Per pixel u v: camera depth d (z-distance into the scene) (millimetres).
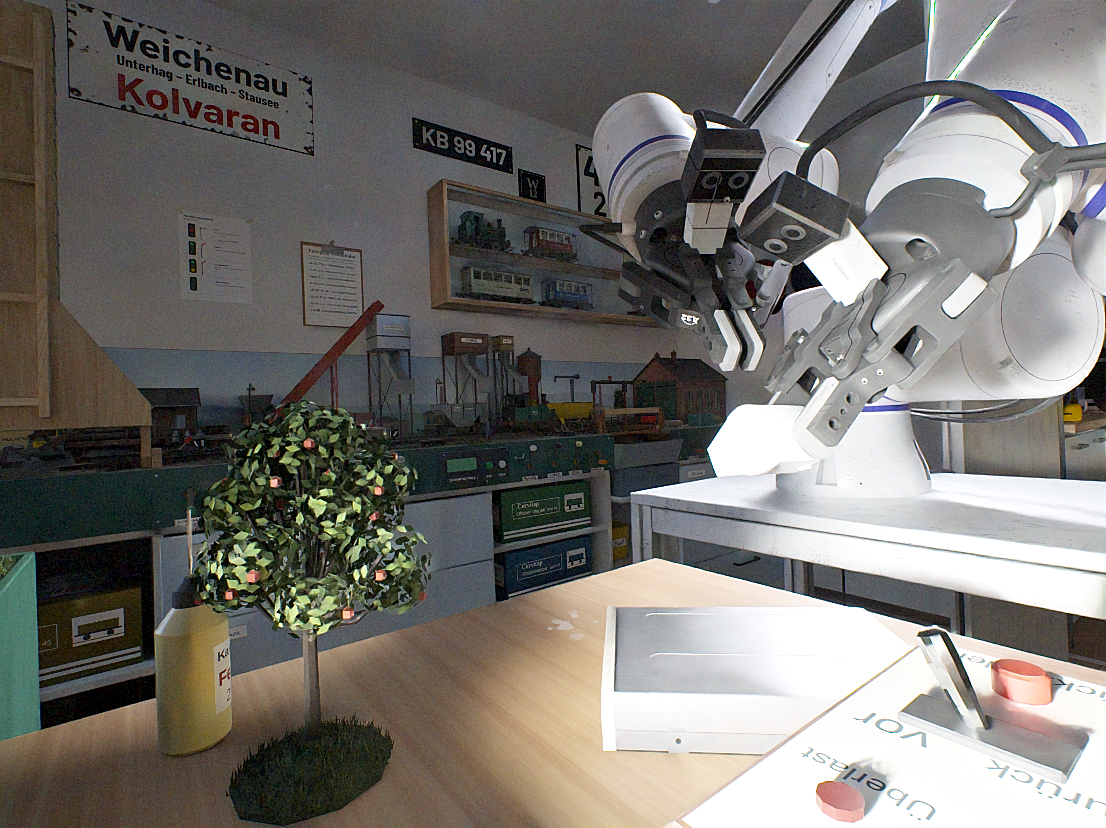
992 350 526
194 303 1861
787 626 292
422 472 1577
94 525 1141
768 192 305
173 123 1840
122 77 1757
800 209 292
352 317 2160
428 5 1964
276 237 2020
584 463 1941
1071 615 2026
